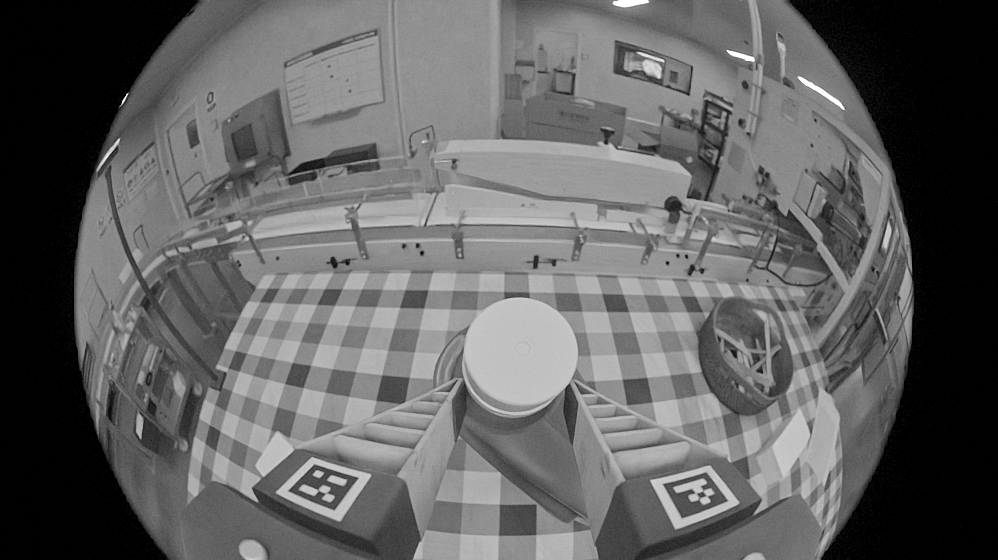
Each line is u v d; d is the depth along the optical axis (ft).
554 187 2.949
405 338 2.083
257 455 1.342
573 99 7.276
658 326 2.131
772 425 1.383
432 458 0.270
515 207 3.121
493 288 2.413
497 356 0.378
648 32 13.436
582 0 10.891
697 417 1.584
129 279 2.535
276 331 2.086
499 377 0.366
